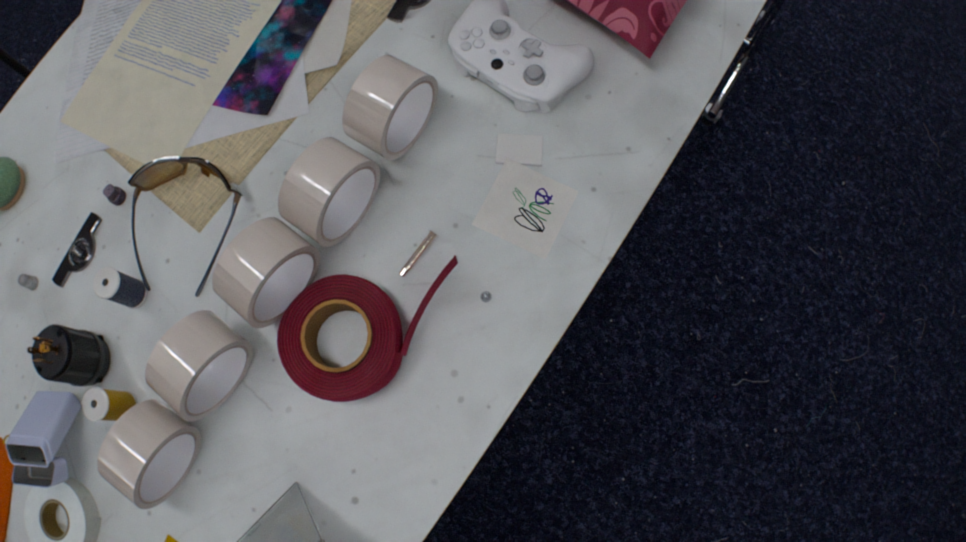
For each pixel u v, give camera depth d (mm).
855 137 1426
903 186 1387
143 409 473
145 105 629
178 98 628
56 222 601
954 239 1344
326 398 511
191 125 618
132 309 570
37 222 602
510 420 1286
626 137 596
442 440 528
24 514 494
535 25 634
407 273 568
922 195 1378
